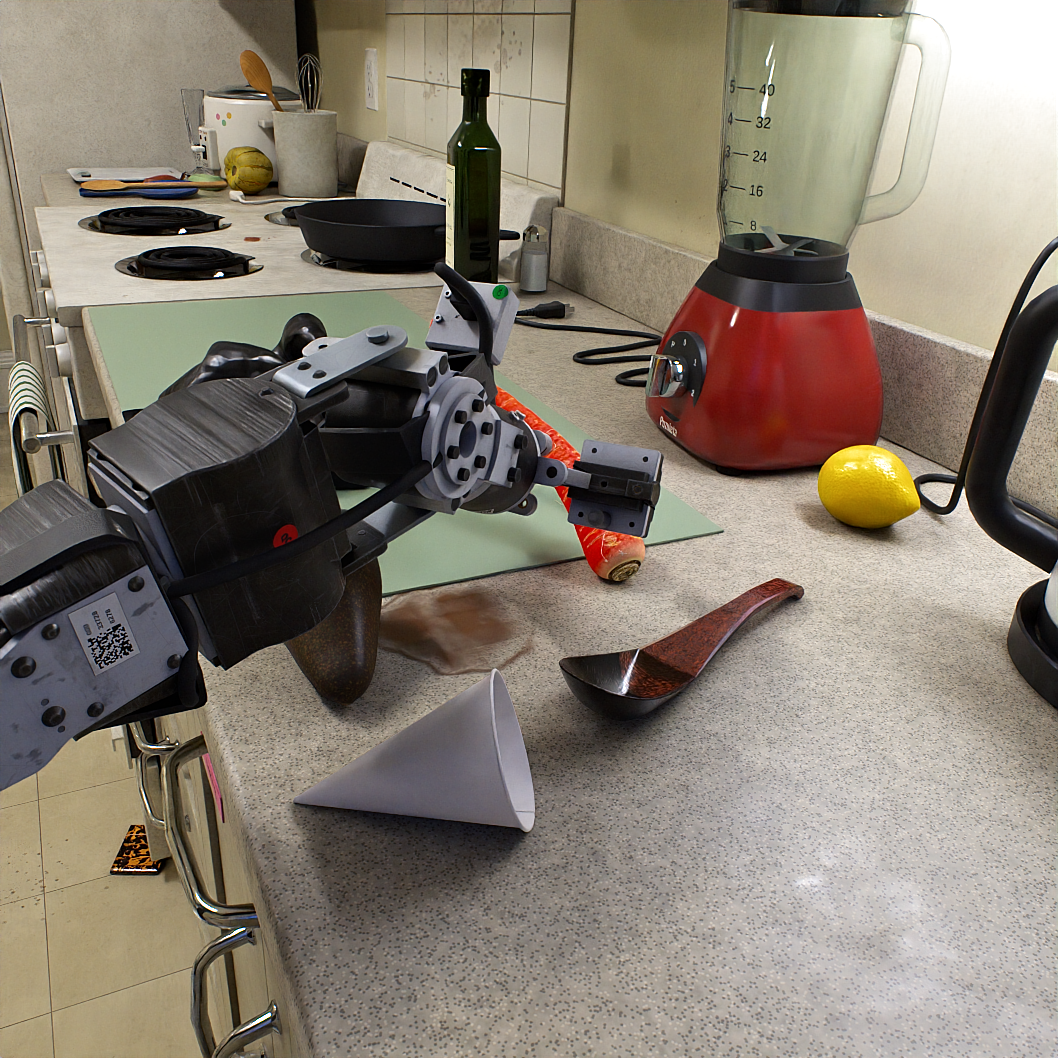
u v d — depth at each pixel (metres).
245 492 0.360
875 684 0.538
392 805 0.415
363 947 0.367
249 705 0.495
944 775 0.472
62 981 1.404
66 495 0.362
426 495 0.424
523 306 1.274
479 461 0.435
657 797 0.449
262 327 1.117
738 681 0.535
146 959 1.443
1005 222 0.769
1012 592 0.641
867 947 0.378
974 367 0.791
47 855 1.614
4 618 0.315
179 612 0.358
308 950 0.365
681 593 0.619
